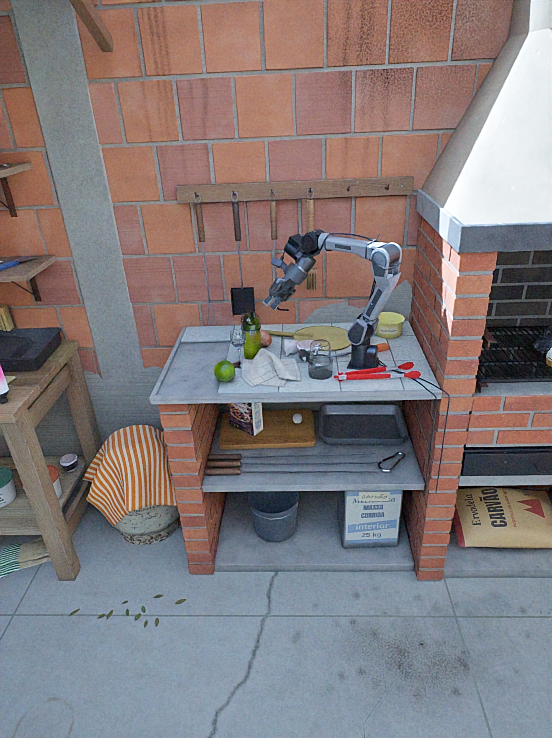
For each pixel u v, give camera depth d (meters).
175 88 1.710
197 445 1.840
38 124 1.774
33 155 1.822
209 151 1.802
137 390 2.286
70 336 2.173
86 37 1.641
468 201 1.381
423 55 1.635
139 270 2.017
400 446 2.045
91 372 2.252
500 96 1.463
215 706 1.655
